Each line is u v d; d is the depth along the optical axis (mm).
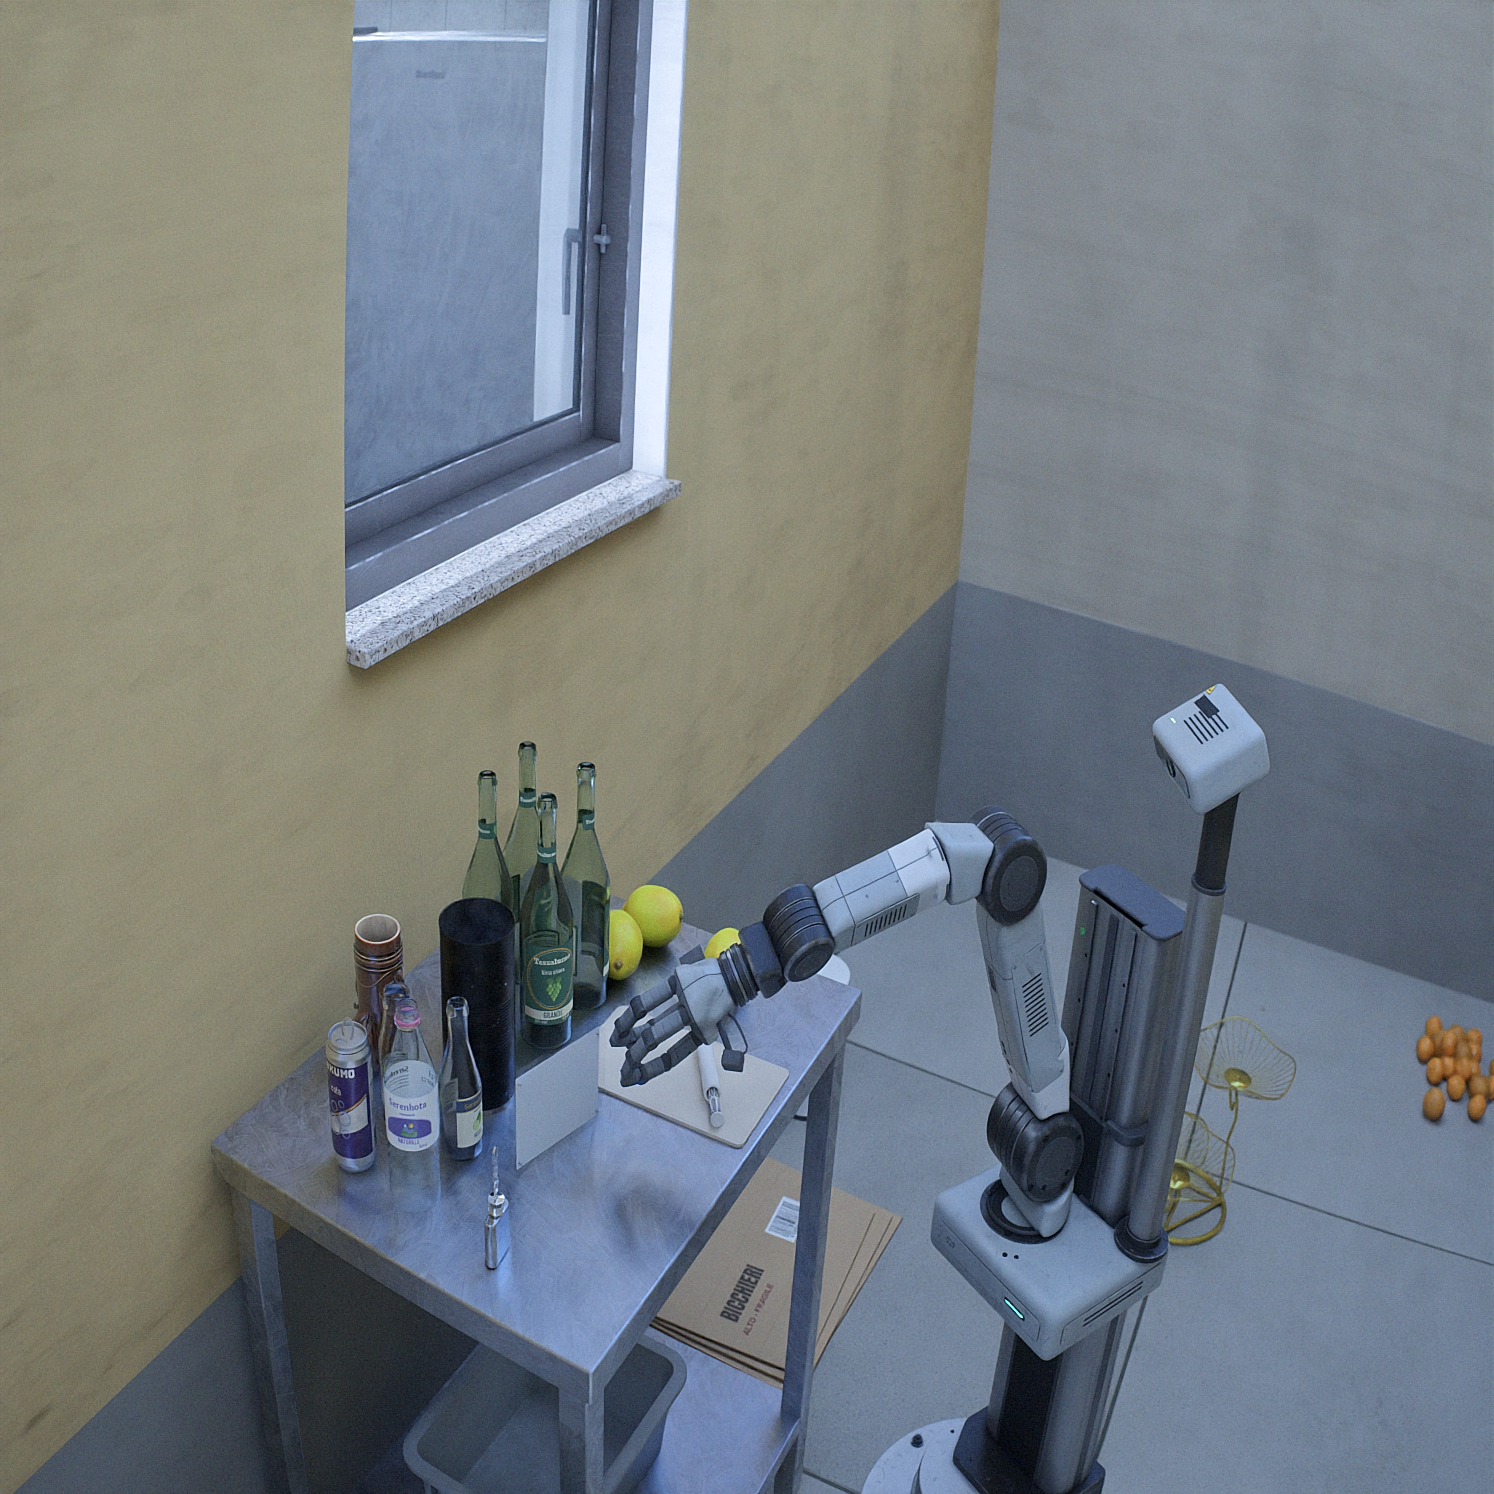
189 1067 1718
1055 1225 2083
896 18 3276
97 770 1496
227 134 1490
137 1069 1626
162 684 1574
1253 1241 3130
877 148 3307
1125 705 4387
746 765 3230
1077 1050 2160
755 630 3144
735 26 2553
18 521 1324
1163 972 2017
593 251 2510
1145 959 2017
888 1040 3742
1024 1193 2058
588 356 2564
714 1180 1799
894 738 4215
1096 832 4534
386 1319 2239
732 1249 3017
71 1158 1532
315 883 1909
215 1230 1806
